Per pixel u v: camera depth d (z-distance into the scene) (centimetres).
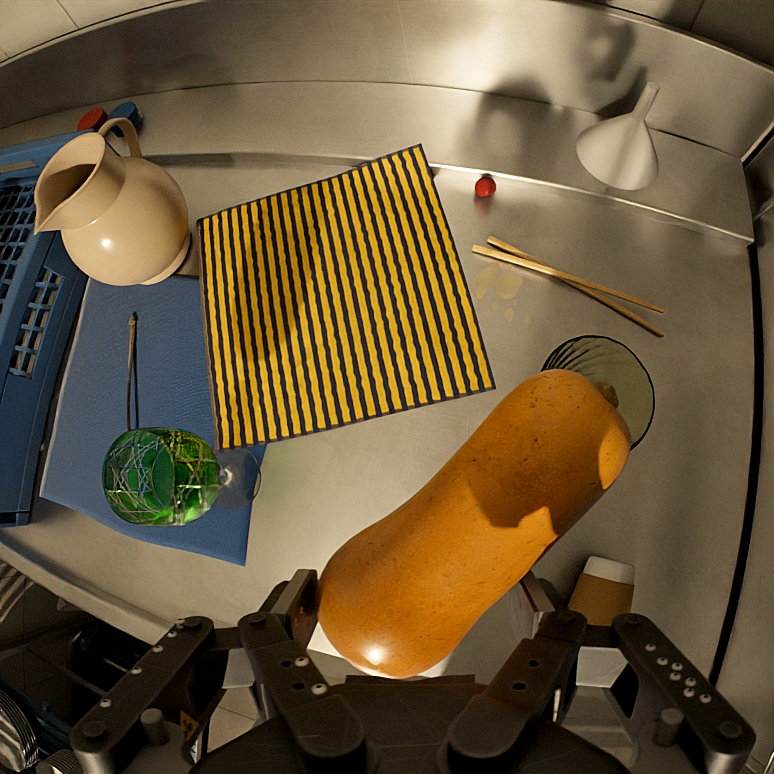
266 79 47.6
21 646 79.8
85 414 42.7
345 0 34.8
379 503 39.1
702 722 6.0
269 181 46.5
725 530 36.1
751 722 25.4
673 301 40.7
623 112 42.3
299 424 40.8
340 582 13.4
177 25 37.9
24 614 85.8
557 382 12.5
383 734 7.0
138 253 36.4
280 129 45.9
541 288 41.8
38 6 31.8
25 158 41.9
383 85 46.2
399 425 40.3
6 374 36.1
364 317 42.3
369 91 46.1
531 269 42.3
